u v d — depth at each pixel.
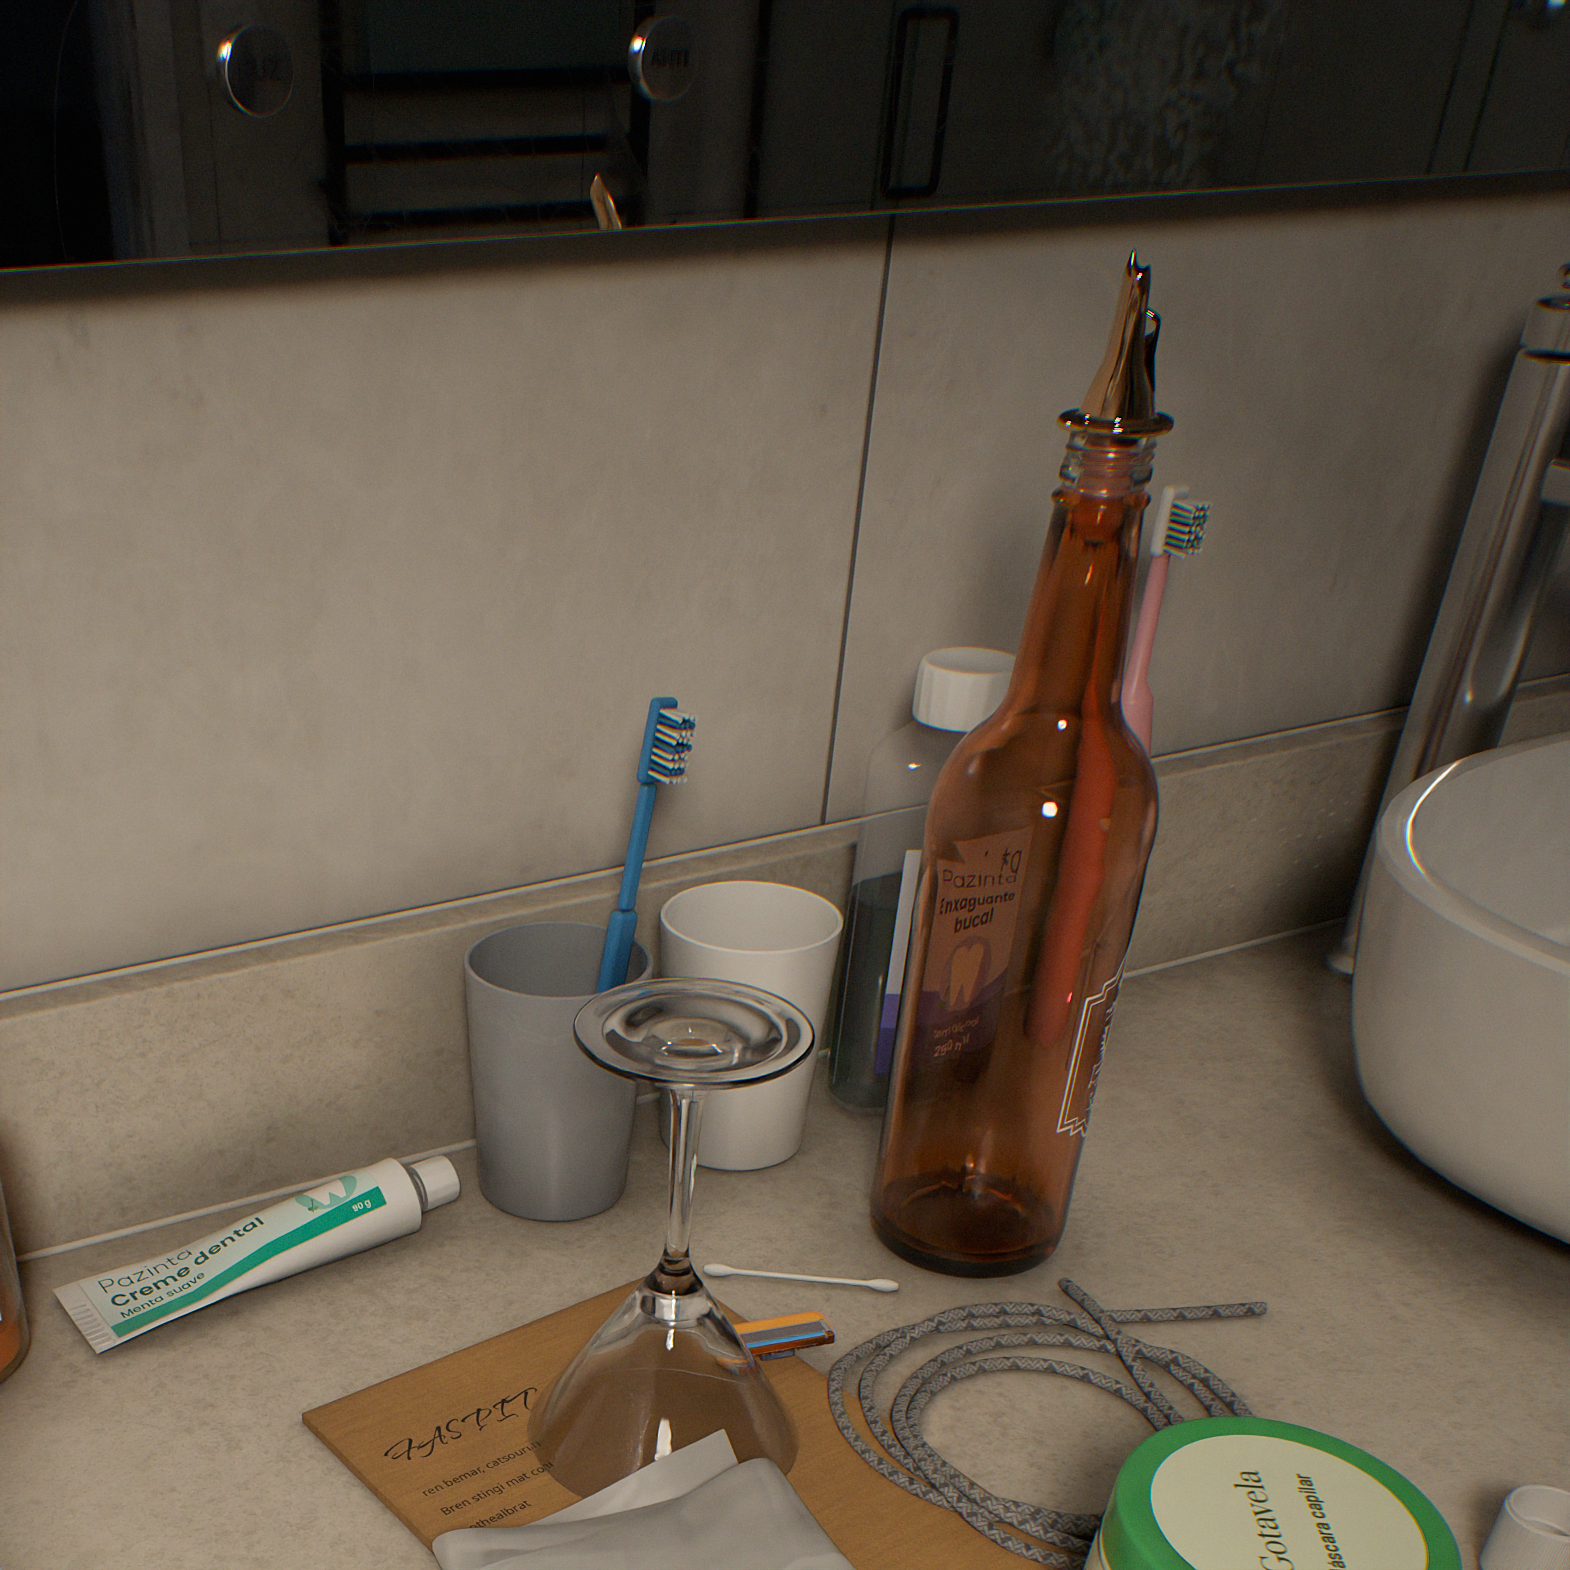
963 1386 0.669
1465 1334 0.692
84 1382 0.675
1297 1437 0.527
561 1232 0.753
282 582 0.659
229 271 0.596
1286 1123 0.819
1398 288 0.806
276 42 0.535
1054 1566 0.585
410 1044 0.767
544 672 0.724
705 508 0.716
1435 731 0.856
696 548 0.724
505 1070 0.718
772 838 0.814
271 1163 0.768
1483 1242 0.742
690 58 0.588
